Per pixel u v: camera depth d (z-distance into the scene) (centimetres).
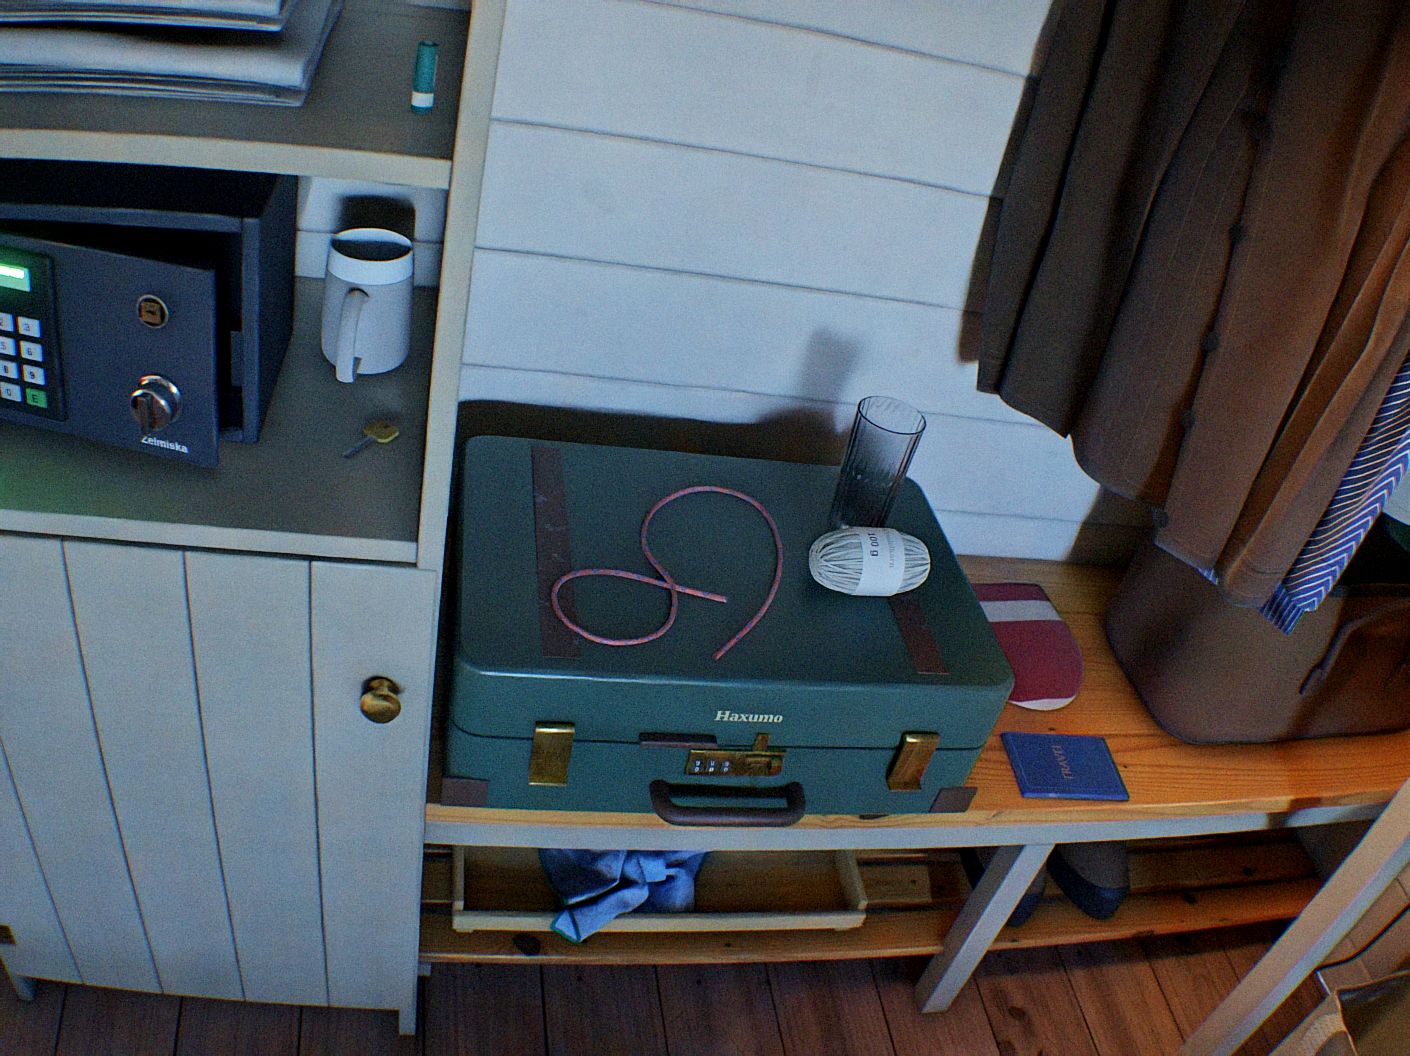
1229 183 96.0
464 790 101.3
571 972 141.3
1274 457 99.5
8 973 113.5
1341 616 124.1
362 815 103.2
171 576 84.1
